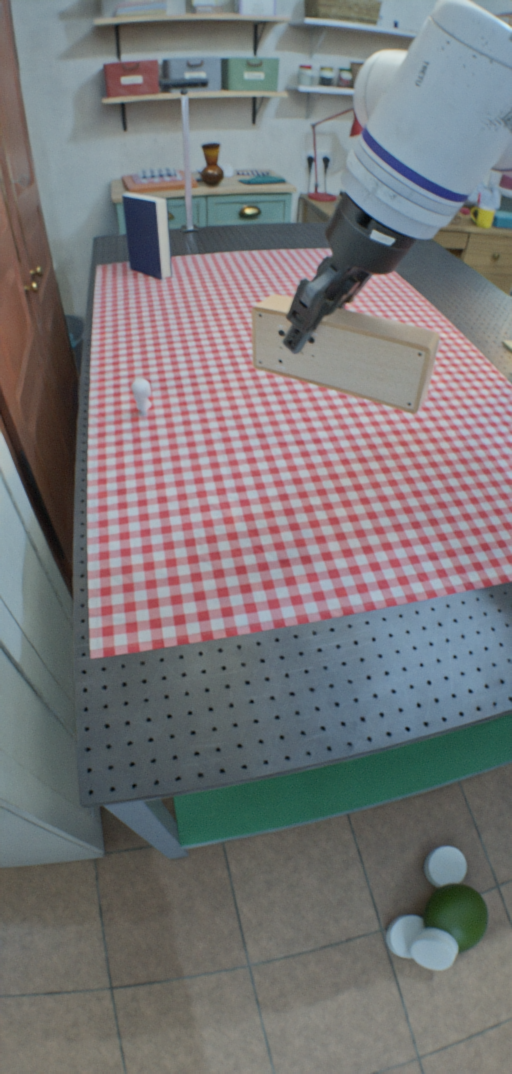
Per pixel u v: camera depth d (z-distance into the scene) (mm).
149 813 640
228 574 709
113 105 1824
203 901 1072
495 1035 831
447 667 618
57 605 1168
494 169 328
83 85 1723
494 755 1070
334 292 427
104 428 919
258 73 1670
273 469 847
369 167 317
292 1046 853
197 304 1262
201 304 1262
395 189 317
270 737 563
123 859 1130
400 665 621
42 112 1771
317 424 929
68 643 1212
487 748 1081
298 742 559
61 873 1098
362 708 585
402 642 642
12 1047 816
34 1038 837
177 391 995
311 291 403
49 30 1499
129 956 981
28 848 904
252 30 1662
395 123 283
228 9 1574
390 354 460
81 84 1718
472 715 575
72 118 1826
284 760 546
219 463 856
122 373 1041
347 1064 821
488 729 1111
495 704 587
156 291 1322
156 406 962
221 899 1075
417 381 464
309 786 1040
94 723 570
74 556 728
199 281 1366
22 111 1200
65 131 1864
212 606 675
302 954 991
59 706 987
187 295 1301
